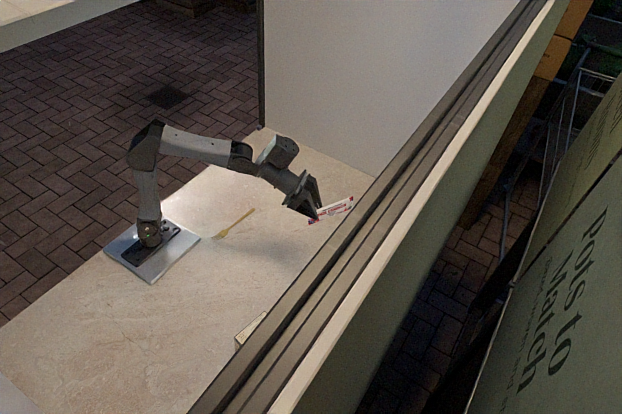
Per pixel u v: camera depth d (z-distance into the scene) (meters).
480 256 2.405
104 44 3.749
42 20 0.262
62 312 1.179
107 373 1.075
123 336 1.144
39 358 1.089
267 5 1.442
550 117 2.219
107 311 1.191
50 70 3.405
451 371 1.597
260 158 1.105
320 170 1.659
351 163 1.675
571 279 0.650
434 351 1.995
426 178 0.203
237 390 0.133
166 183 2.629
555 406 0.467
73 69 3.441
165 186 2.615
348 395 0.379
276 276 1.310
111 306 1.202
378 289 0.184
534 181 2.882
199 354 1.125
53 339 1.125
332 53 1.416
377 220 0.182
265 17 1.477
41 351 1.101
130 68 3.513
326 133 1.651
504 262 1.811
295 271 1.327
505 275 1.852
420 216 0.199
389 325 0.460
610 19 4.103
